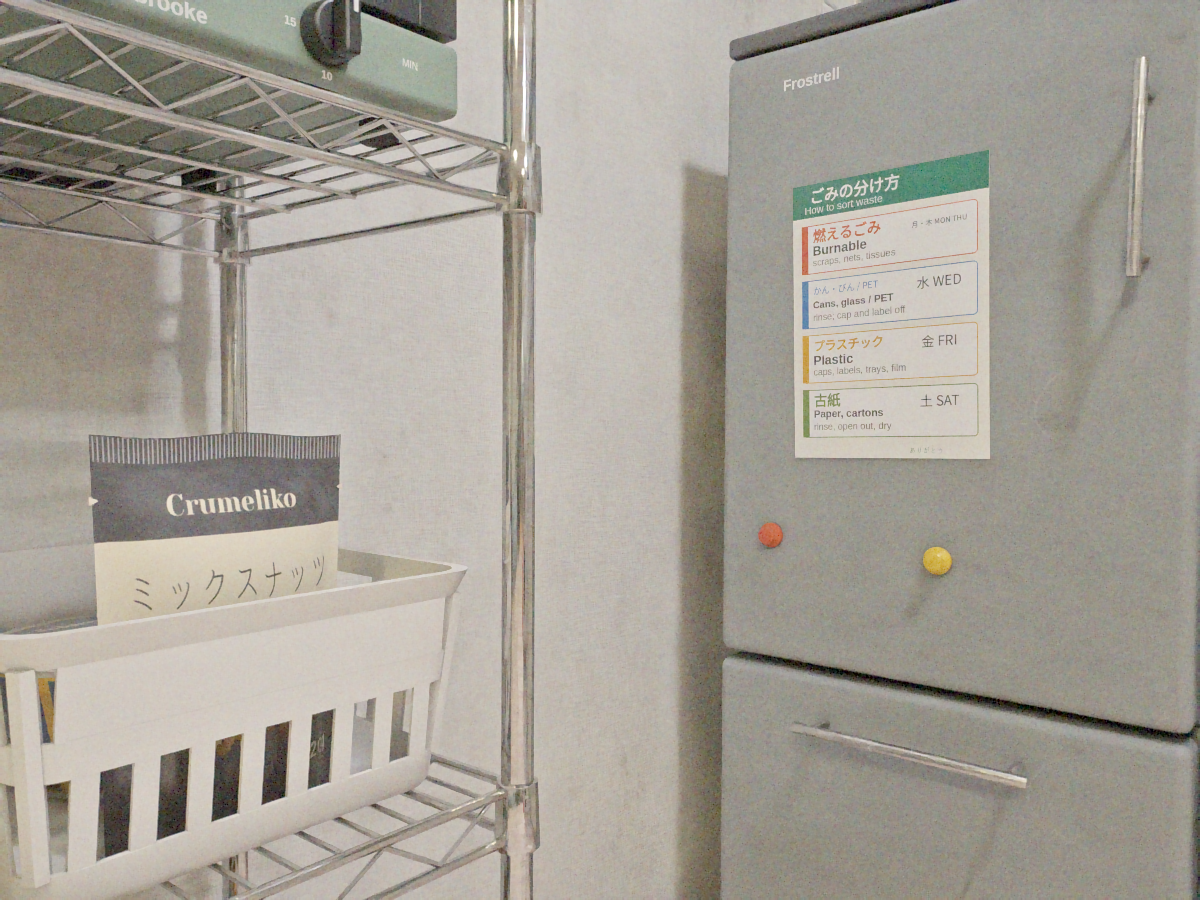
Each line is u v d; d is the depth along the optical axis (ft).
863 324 3.382
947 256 3.192
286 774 1.536
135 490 1.460
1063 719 3.050
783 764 3.633
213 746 1.426
